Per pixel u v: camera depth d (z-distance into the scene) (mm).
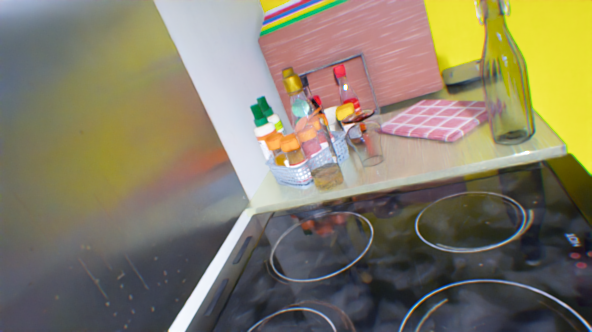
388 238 580
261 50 1095
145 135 606
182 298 601
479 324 397
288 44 1066
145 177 586
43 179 438
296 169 799
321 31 1026
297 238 678
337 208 718
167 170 635
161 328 549
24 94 440
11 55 436
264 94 1091
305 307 516
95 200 496
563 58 1070
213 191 743
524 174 593
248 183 891
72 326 432
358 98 1086
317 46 1048
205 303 609
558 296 392
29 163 428
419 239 551
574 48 1052
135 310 515
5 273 382
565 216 484
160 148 631
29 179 424
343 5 981
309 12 1039
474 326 397
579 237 447
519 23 1059
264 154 938
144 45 651
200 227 682
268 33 1096
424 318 429
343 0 1003
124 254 519
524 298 404
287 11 1109
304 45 1056
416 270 499
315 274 570
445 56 1148
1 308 372
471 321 404
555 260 432
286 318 512
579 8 1008
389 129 907
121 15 616
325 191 775
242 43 1031
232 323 544
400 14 956
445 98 983
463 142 737
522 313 390
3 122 412
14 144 417
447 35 1120
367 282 514
